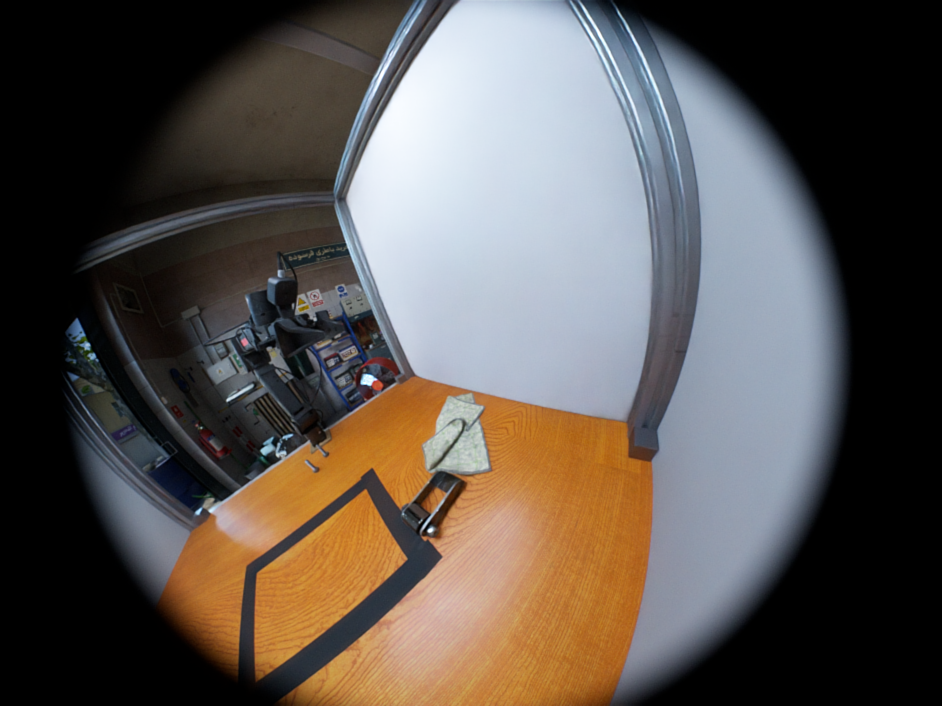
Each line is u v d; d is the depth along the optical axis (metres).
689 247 0.078
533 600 0.087
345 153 0.278
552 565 0.112
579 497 0.170
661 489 0.110
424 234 0.332
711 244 0.057
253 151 0.744
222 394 1.288
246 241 1.302
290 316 0.231
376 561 0.152
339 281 2.417
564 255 0.195
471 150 0.176
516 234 0.221
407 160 0.243
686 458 0.087
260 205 0.267
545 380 0.322
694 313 0.097
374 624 0.078
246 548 0.138
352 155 0.282
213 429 1.068
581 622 0.054
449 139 0.179
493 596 0.100
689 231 0.072
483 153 0.171
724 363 0.060
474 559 0.143
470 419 0.389
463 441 0.337
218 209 0.189
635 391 0.204
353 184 0.381
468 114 0.138
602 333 0.210
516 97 0.097
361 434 0.459
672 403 0.138
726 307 0.055
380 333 2.808
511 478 0.236
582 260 0.183
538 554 0.128
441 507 0.203
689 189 0.054
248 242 1.325
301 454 0.423
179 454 0.572
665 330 0.125
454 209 0.257
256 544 0.151
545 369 0.310
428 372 0.648
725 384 0.057
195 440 0.761
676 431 0.116
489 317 0.340
